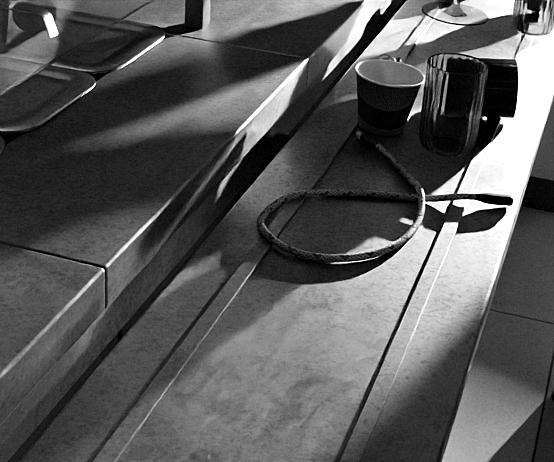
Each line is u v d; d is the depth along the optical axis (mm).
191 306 880
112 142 1028
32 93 1117
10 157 984
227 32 1339
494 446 1999
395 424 761
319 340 849
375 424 756
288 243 985
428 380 811
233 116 1104
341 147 1176
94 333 851
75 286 797
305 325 867
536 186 2865
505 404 2117
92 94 1131
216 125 1080
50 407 797
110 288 840
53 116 1073
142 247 888
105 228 878
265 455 723
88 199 921
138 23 1332
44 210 898
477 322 887
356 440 738
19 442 759
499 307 2438
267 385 793
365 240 999
